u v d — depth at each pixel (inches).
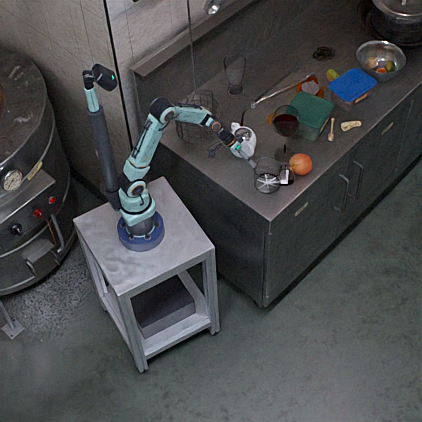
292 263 117.47
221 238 115.98
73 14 101.28
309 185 103.19
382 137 115.54
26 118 108.33
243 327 123.99
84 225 106.53
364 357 118.57
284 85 115.54
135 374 120.39
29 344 125.24
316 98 107.87
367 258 129.99
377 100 112.11
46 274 127.62
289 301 126.21
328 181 108.56
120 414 116.32
